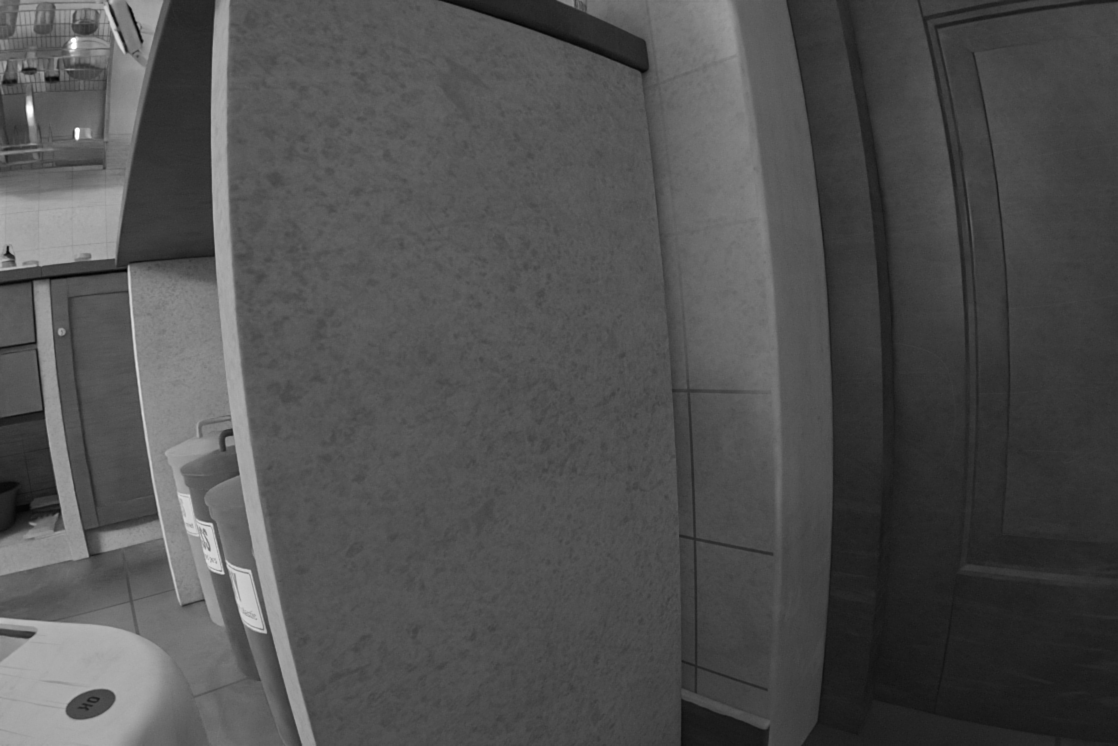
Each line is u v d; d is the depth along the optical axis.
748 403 0.521
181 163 0.601
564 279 0.461
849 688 0.609
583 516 0.479
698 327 0.552
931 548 0.578
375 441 0.348
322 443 0.324
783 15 0.552
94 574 1.325
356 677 0.335
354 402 0.338
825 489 0.598
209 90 0.440
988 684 0.518
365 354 0.343
